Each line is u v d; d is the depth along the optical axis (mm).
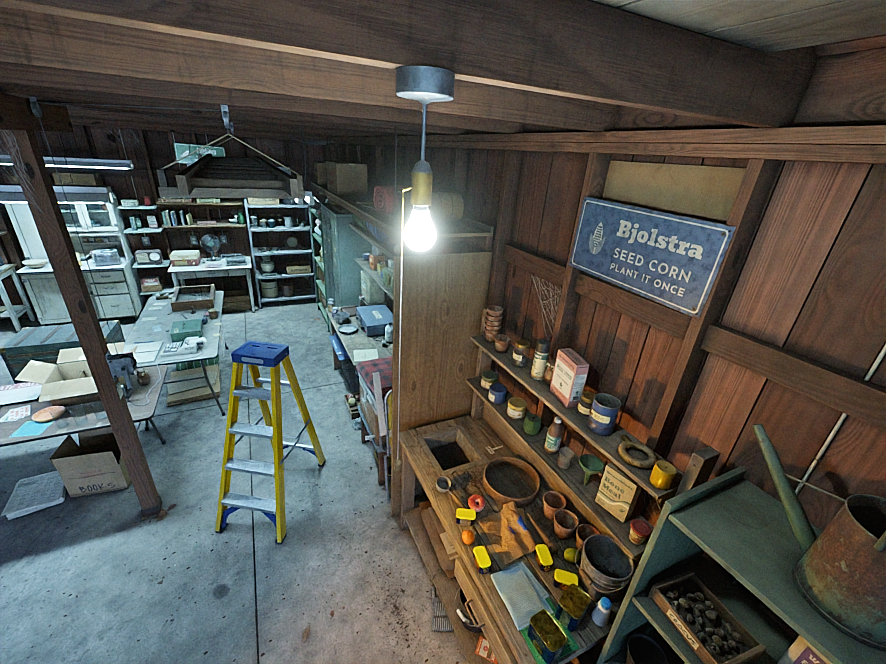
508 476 2170
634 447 1467
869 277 962
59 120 2103
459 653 2119
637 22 724
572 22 671
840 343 1026
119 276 5209
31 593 2257
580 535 1804
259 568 2472
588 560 1547
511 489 2072
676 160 1351
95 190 2294
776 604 848
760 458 1234
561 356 1713
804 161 1035
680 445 1478
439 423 2558
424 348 2376
